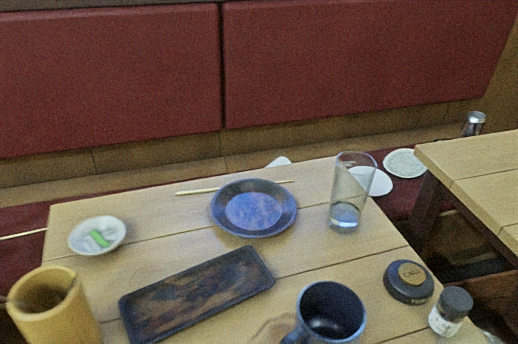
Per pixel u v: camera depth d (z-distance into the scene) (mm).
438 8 1213
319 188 792
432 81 1383
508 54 1476
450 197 899
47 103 1047
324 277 618
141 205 737
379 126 1509
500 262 1546
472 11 1255
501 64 1496
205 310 555
